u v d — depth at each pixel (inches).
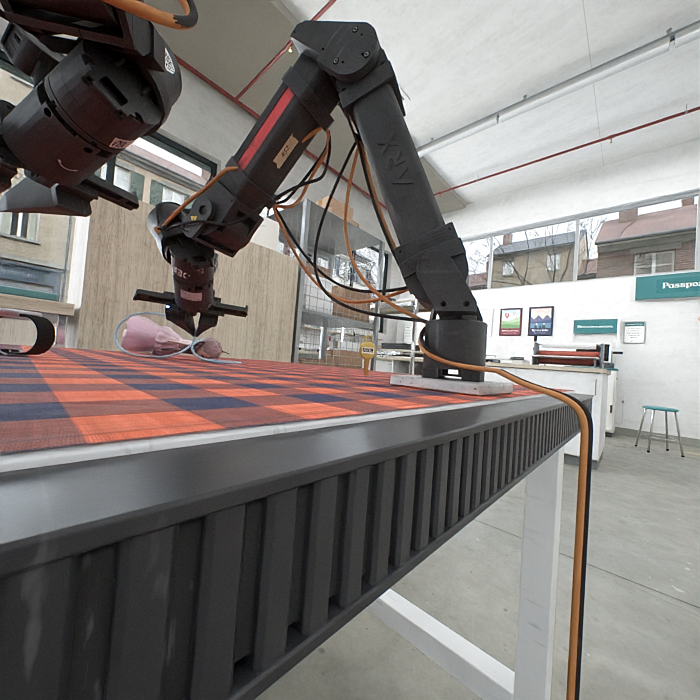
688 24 116.45
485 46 129.87
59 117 9.27
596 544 58.60
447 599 41.75
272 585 2.56
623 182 189.04
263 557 2.53
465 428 5.24
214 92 159.41
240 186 15.78
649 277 176.11
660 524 69.04
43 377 6.69
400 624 27.59
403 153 12.87
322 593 2.98
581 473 8.86
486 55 133.53
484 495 6.13
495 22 120.68
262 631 2.52
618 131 168.72
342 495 3.30
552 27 120.90
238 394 6.34
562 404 11.78
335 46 13.57
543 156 192.32
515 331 222.71
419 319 13.69
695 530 67.43
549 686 21.07
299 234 88.32
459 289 11.23
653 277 175.01
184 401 5.01
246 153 15.89
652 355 175.17
